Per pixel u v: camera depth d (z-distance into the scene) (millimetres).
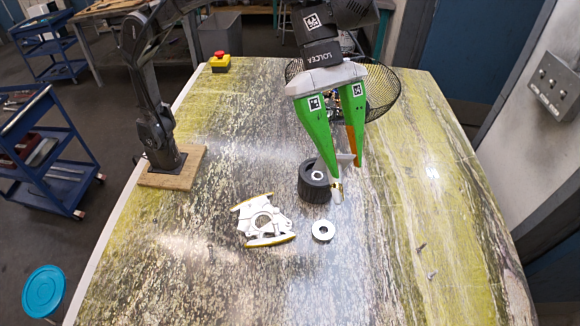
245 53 3124
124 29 383
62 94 2694
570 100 423
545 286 759
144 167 707
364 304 478
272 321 460
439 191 660
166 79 2756
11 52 4184
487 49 1663
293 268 535
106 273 509
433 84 1036
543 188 543
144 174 689
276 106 910
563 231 546
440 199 643
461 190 660
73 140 2110
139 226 595
